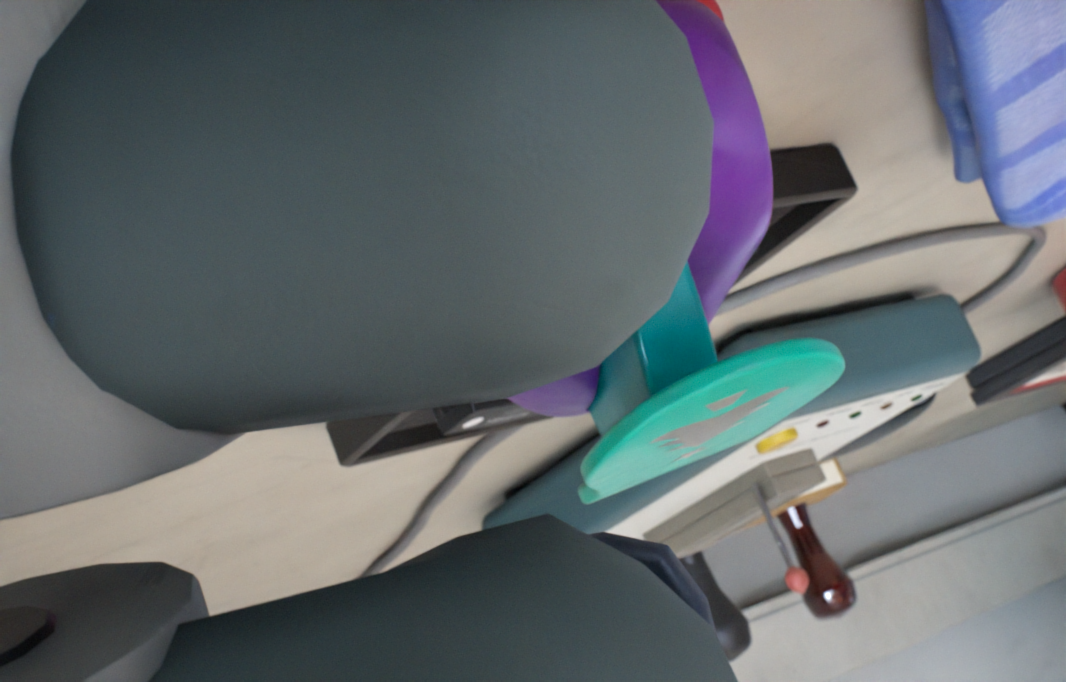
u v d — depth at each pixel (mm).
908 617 930
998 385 753
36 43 77
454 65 74
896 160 389
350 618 77
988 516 1000
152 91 75
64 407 79
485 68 74
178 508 416
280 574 549
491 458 515
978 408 923
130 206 75
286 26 75
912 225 456
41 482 78
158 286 76
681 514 566
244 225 75
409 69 74
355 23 75
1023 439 1087
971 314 629
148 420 81
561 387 252
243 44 75
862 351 501
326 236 75
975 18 262
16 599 90
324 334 77
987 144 326
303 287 75
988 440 1069
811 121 337
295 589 585
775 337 482
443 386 81
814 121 338
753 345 477
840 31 297
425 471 493
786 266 441
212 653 78
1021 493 1063
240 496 431
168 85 75
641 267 79
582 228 76
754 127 229
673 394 204
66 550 410
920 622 933
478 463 514
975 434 1065
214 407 81
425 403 84
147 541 435
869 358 501
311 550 533
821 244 434
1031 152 346
